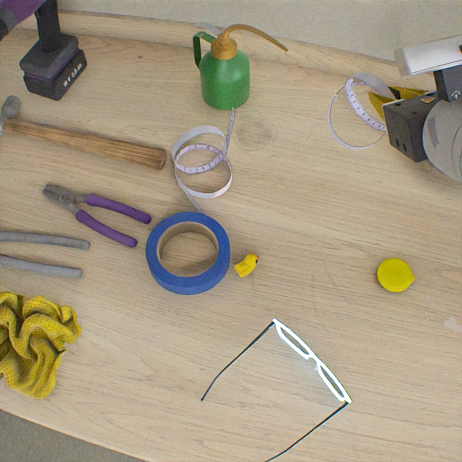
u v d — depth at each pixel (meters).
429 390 0.711
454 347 0.736
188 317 0.771
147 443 0.692
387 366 0.730
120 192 0.866
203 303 0.780
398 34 0.864
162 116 0.932
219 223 0.836
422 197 0.848
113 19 0.985
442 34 0.832
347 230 0.825
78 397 0.722
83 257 0.817
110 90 0.964
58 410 0.713
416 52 0.448
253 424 0.701
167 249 0.819
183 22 0.968
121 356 0.747
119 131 0.920
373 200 0.847
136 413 0.711
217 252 0.786
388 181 0.862
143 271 0.804
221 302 0.780
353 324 0.759
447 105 0.468
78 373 0.737
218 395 0.720
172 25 0.967
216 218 0.840
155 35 0.998
